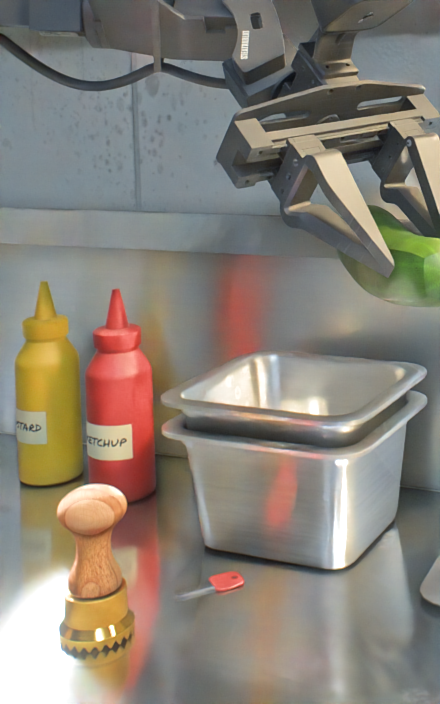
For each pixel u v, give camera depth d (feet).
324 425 2.387
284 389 2.973
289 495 2.499
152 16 2.168
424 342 2.972
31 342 3.093
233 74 2.132
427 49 3.007
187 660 2.127
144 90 3.378
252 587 2.432
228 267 3.200
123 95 3.410
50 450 3.074
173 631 2.242
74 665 2.117
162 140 3.364
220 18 2.191
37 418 3.062
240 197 3.268
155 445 3.341
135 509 2.899
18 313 3.519
